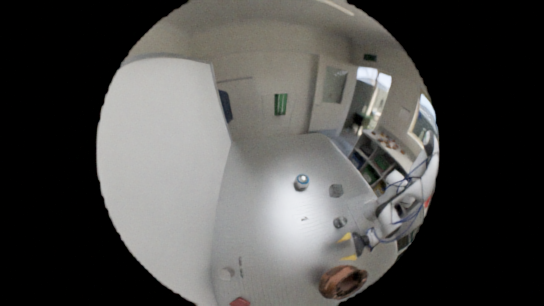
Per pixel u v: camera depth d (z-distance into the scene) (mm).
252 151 1105
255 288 243
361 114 2481
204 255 326
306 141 1206
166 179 282
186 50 923
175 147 355
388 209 219
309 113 2299
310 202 638
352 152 1639
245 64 1450
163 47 452
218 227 524
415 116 517
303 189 722
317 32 1074
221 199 682
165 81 259
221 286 226
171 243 192
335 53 1360
